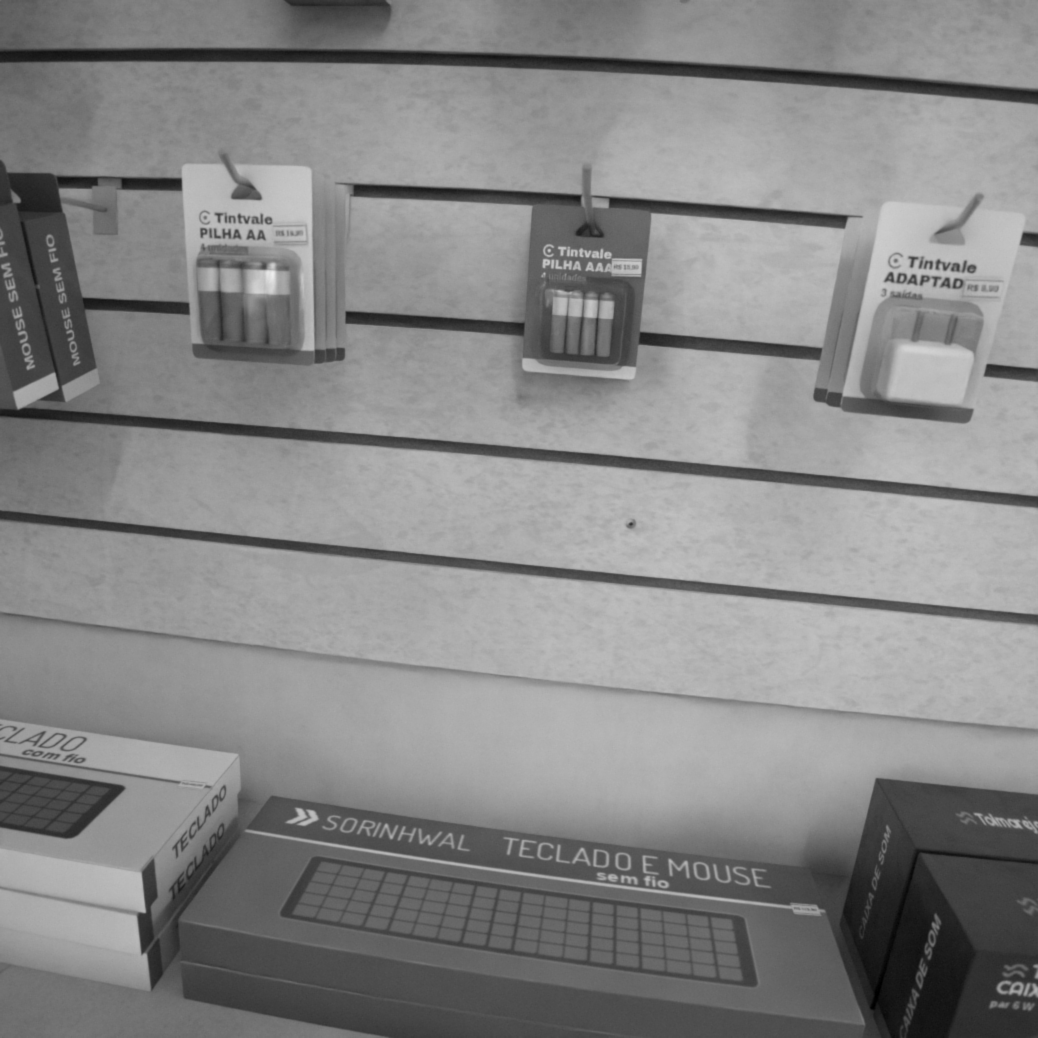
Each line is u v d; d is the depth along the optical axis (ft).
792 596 2.181
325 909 1.786
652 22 1.821
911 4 1.747
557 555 2.182
